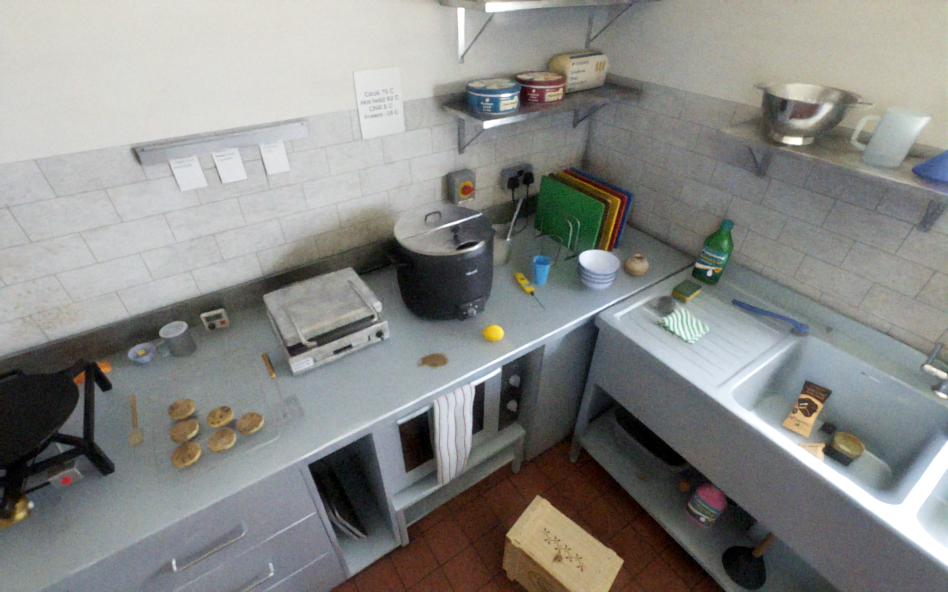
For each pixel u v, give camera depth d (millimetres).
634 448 1818
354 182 1553
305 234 1551
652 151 1838
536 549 1506
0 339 1209
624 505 1918
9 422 1012
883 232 1298
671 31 1608
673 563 1734
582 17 1734
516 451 1937
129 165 1171
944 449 1122
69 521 970
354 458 1904
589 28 1773
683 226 1837
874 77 1201
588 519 1869
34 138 1044
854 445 1412
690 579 1690
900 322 1337
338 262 1667
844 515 1057
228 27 1139
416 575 1697
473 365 1347
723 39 1476
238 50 1176
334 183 1514
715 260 1630
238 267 1477
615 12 1765
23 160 1052
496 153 1841
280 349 1399
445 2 1373
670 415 1422
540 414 1794
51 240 1160
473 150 1768
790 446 1127
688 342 1435
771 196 1517
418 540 1799
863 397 1395
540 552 1498
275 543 1252
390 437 1416
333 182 1510
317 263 1619
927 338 1297
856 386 1402
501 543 1791
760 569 1464
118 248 1255
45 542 935
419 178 1694
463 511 1894
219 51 1154
